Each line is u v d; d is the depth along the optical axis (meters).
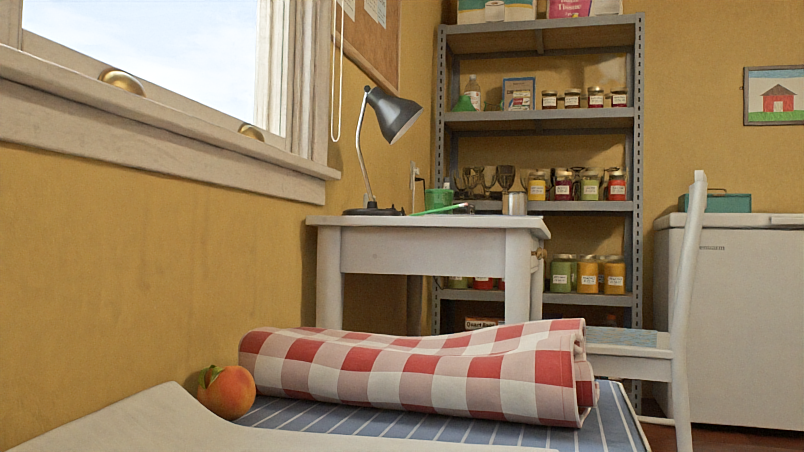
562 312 3.220
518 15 2.988
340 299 1.538
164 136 0.983
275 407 0.973
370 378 0.921
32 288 0.760
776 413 2.426
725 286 2.486
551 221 3.252
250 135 1.321
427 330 2.976
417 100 2.710
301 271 1.538
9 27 0.724
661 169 3.138
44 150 0.775
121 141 0.888
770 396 2.433
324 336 1.153
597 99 2.840
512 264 1.416
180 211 1.051
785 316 2.433
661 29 3.166
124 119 0.893
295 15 1.581
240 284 1.249
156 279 0.991
